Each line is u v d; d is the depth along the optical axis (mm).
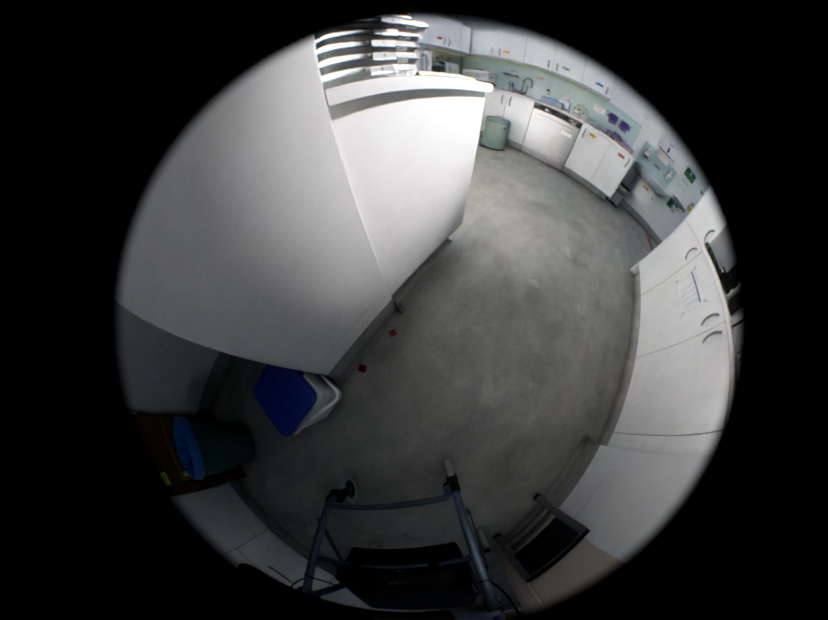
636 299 953
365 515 592
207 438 357
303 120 121
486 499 631
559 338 886
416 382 826
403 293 962
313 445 712
